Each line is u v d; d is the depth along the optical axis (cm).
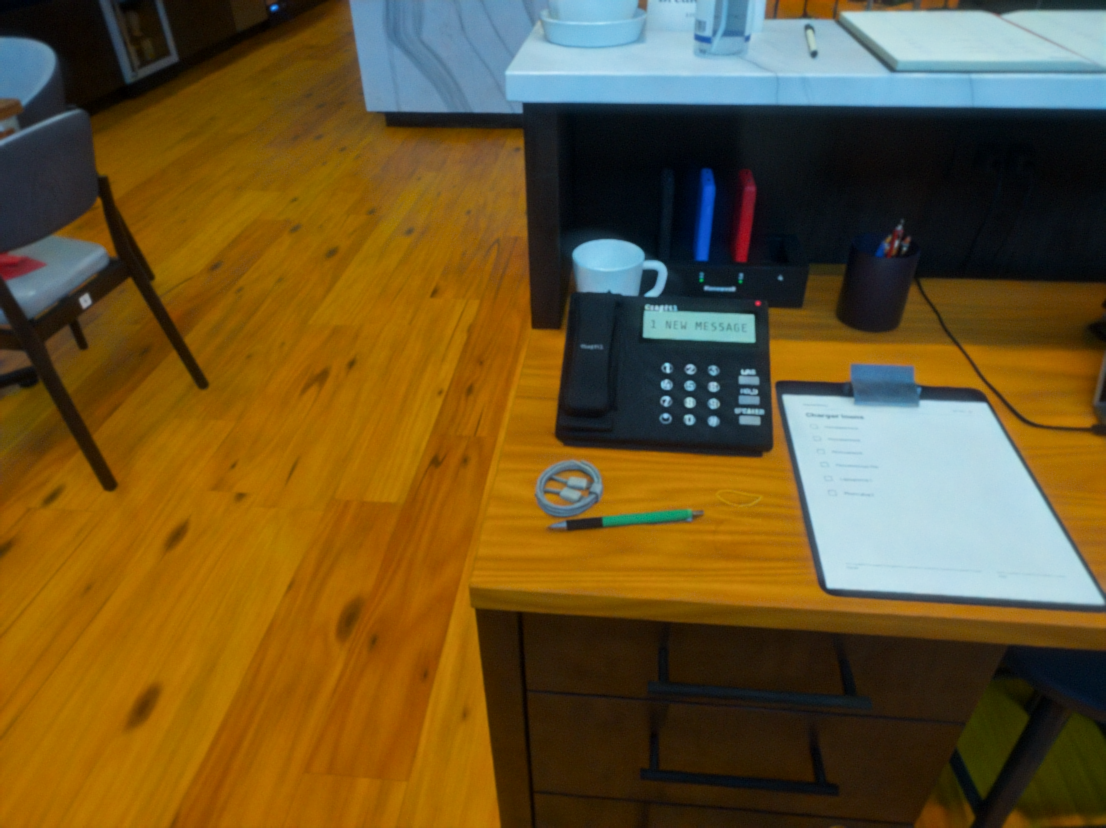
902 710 72.9
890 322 97.1
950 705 71.8
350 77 523.1
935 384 88.4
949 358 92.8
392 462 195.5
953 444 79.1
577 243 116.3
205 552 171.4
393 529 176.3
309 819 124.0
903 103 78.4
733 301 86.3
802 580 65.3
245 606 159.0
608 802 87.8
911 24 91.9
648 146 106.9
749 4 80.3
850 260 95.9
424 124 426.1
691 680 73.3
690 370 82.1
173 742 135.0
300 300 266.2
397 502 183.6
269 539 174.3
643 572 66.3
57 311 176.0
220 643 151.7
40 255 187.9
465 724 137.0
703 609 64.3
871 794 81.8
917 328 98.6
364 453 198.6
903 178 106.2
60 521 180.0
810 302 104.5
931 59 77.3
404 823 123.2
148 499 185.7
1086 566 65.7
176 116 452.5
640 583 65.3
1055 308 102.2
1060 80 75.9
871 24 92.2
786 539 69.2
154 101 480.2
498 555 68.1
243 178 365.7
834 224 110.8
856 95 78.4
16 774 130.7
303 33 649.6
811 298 105.4
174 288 274.9
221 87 506.1
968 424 81.8
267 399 218.7
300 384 224.5
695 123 104.5
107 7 450.7
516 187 351.0
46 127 159.2
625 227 114.1
